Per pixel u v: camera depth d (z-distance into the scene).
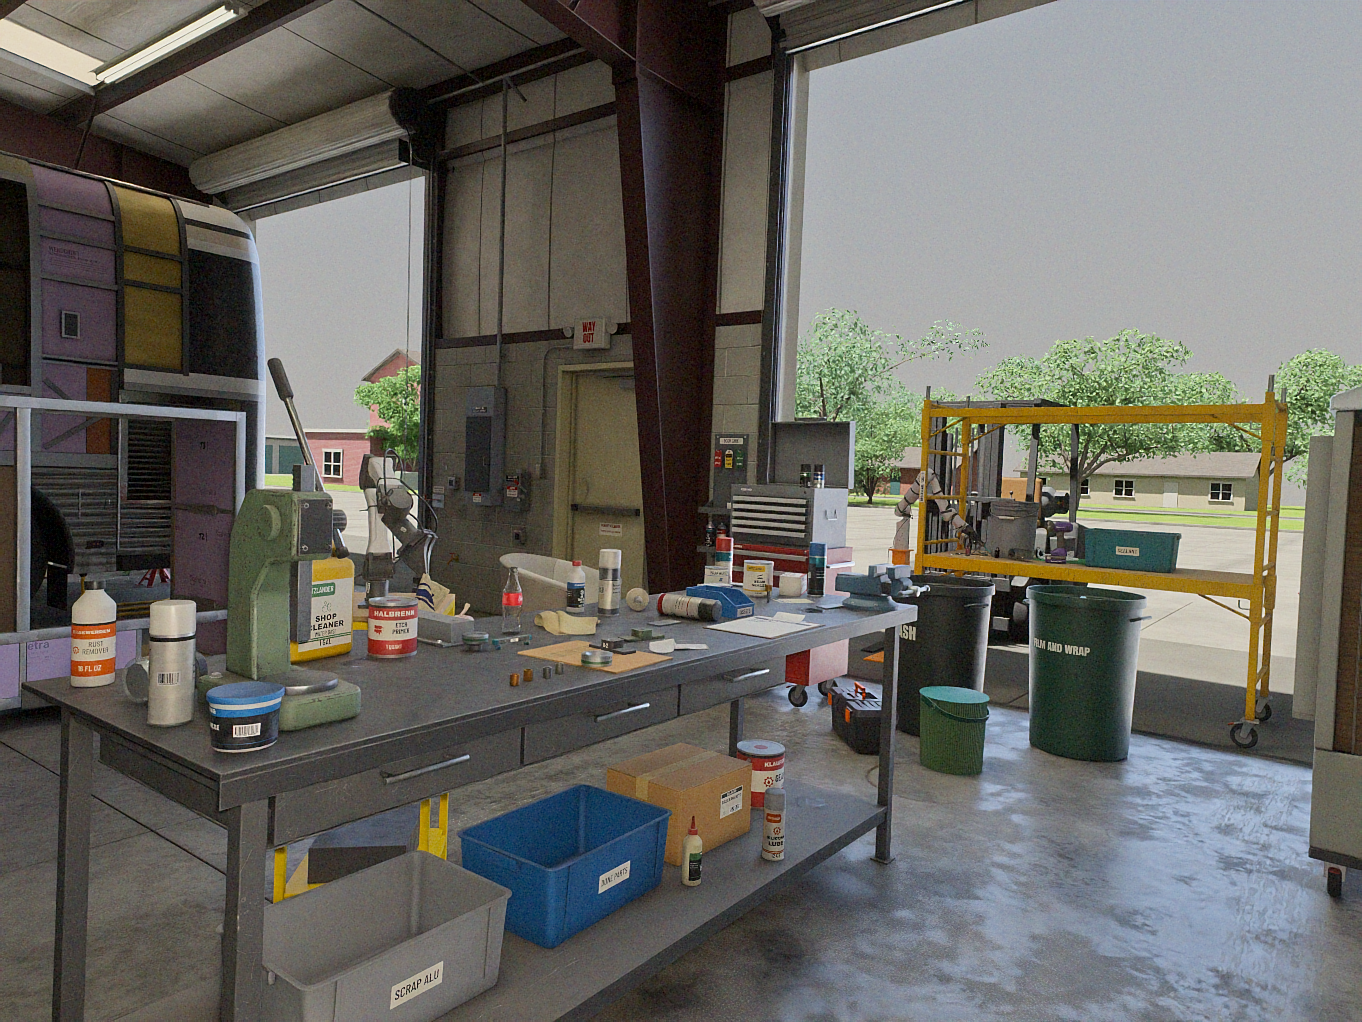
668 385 6.264
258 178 9.834
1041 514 8.952
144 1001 2.240
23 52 8.826
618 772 2.749
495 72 7.919
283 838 1.387
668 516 6.345
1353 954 2.704
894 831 3.438
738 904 2.412
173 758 1.343
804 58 6.233
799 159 6.261
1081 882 3.078
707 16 6.386
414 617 2.054
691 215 6.365
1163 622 9.093
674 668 2.068
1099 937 2.714
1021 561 5.569
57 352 6.642
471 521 8.190
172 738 1.407
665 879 2.521
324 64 8.253
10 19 8.102
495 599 7.998
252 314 7.716
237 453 4.979
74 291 6.710
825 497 5.193
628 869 2.351
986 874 3.102
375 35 7.644
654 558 6.287
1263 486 4.693
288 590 1.620
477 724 1.613
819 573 3.292
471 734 1.603
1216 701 5.795
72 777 1.722
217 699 1.336
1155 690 6.028
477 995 1.951
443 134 8.571
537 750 1.800
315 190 9.568
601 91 7.362
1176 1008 2.373
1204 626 8.944
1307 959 2.659
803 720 4.924
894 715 3.155
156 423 7.166
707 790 2.691
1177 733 4.997
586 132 7.531
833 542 5.301
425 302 8.446
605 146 7.373
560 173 7.699
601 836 2.627
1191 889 3.070
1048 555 5.539
